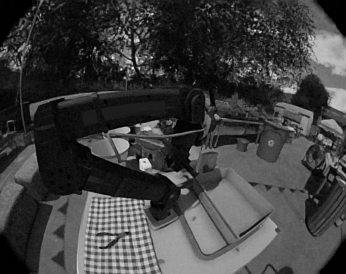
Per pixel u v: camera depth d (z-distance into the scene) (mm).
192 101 207
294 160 2254
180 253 226
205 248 240
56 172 88
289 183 1402
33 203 468
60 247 356
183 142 261
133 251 211
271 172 1752
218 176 525
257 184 1460
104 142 505
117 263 164
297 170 1777
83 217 263
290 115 9721
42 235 324
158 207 290
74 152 124
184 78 4933
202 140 339
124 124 148
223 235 266
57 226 517
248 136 3782
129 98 139
